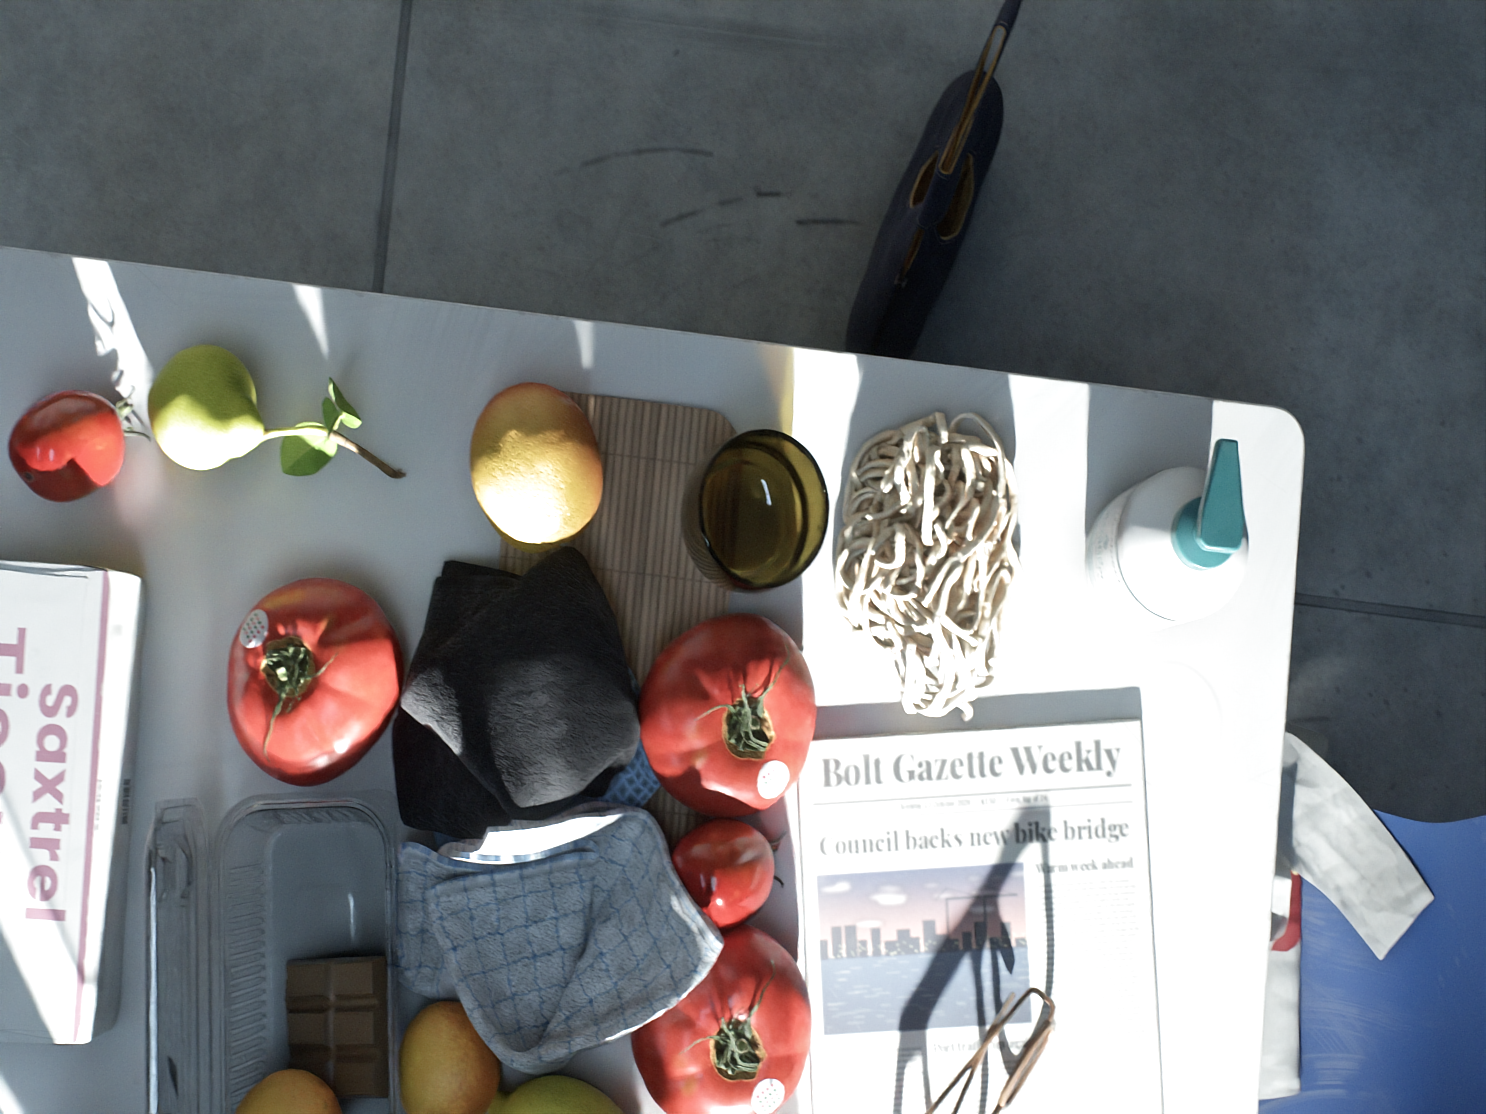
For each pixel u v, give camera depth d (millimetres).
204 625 1200
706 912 1133
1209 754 1198
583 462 1147
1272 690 1201
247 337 1211
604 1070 1184
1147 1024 1181
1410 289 1962
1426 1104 1424
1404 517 1947
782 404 1210
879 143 1968
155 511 1204
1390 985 1455
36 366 1209
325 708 1139
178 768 1194
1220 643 1202
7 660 1126
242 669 1152
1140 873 1187
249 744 1151
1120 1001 1182
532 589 1145
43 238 1958
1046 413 1211
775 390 1211
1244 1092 1185
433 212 1962
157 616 1200
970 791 1190
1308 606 1941
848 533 1195
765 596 1202
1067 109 1972
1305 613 1941
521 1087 1147
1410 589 1943
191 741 1195
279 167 1964
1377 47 1977
